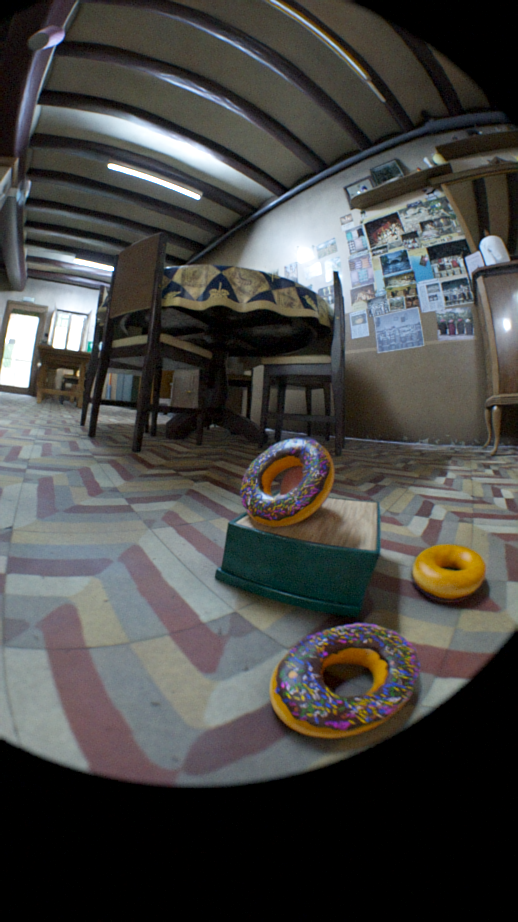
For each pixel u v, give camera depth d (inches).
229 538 8.99
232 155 81.96
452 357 43.93
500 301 21.50
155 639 4.99
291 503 8.16
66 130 65.24
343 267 77.15
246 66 37.88
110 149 78.85
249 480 10.43
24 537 9.21
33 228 129.49
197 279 39.81
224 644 4.91
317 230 86.97
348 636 3.50
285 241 102.77
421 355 52.67
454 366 43.31
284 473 29.16
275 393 101.64
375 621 4.45
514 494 7.74
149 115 61.51
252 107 54.14
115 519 13.99
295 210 97.26
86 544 10.34
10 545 8.09
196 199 121.28
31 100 36.87
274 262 108.44
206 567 9.80
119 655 4.02
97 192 105.27
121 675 3.22
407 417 54.94
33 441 31.62
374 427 63.92
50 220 131.87
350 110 44.55
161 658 4.17
